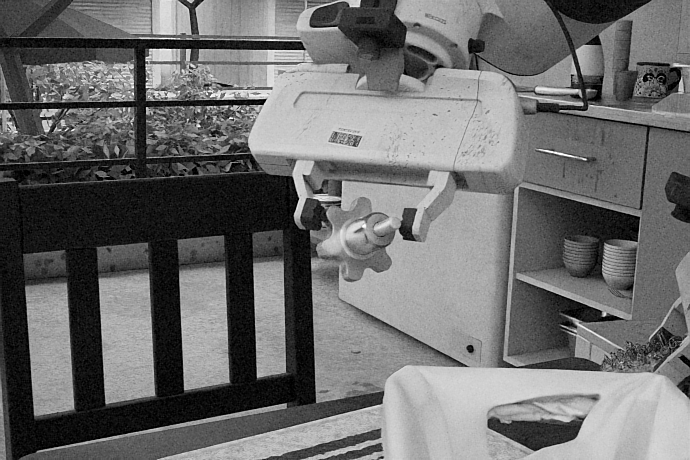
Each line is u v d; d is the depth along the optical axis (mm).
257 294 3914
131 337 3353
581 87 673
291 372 1378
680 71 2813
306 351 1370
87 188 1199
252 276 1330
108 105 4078
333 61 774
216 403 1317
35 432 1187
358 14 660
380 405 851
